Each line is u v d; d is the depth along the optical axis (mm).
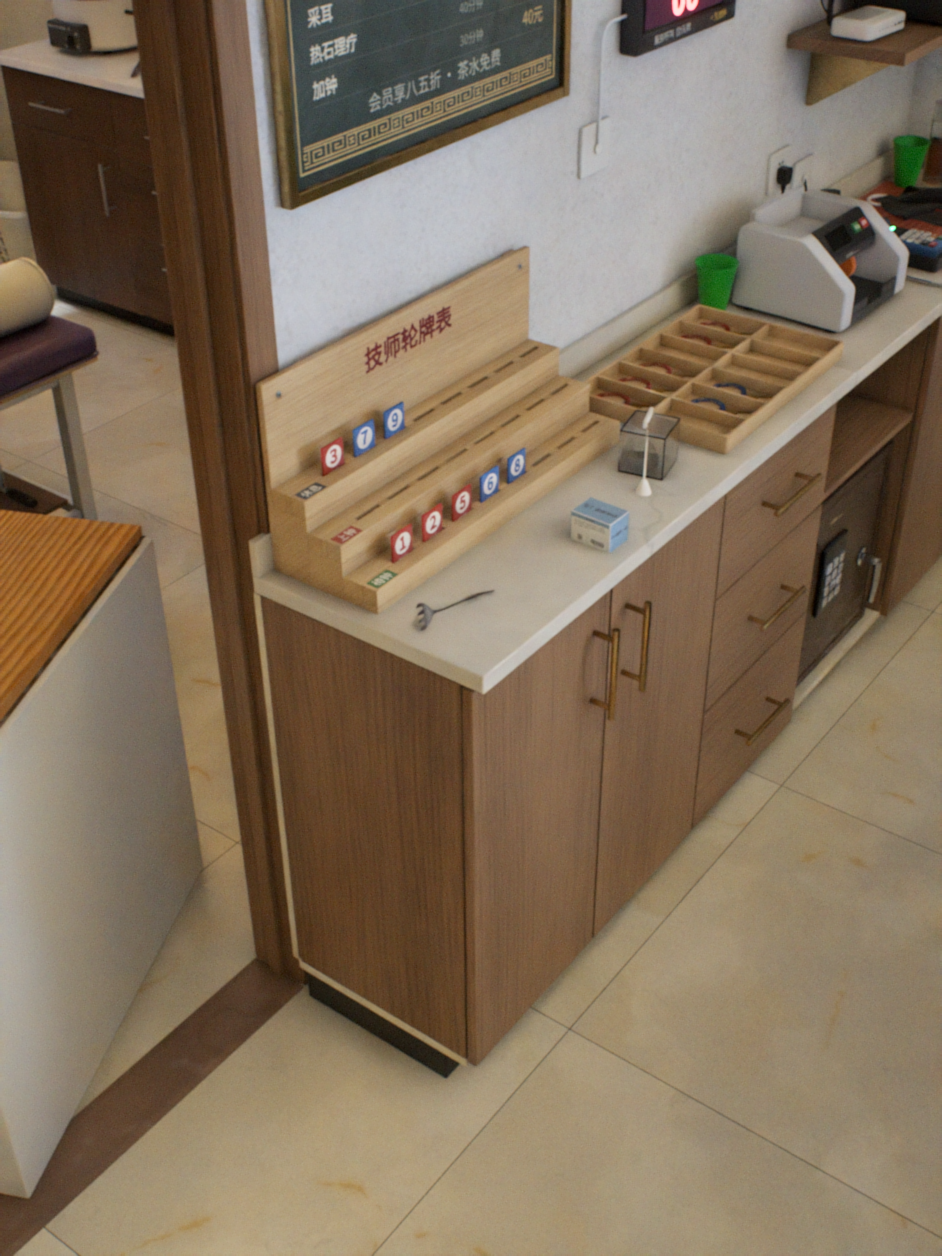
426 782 2168
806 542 2885
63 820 2321
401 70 2063
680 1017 2654
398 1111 2495
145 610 2538
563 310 2645
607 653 2327
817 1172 2396
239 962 2765
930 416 3254
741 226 3103
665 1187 2375
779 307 2909
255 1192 2371
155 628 2589
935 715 3352
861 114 3404
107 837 2492
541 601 2129
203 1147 2440
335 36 1937
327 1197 2363
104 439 4446
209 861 2983
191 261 1960
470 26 2152
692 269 2990
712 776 2905
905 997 2689
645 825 2703
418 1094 2523
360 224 2120
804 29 3006
